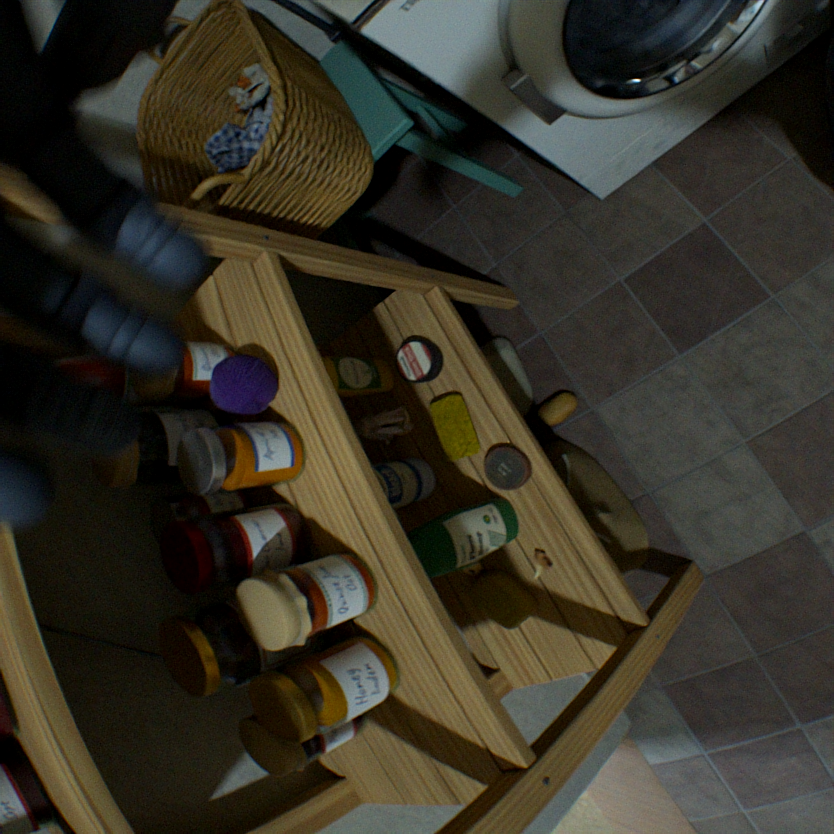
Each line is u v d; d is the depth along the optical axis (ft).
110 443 0.249
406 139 3.016
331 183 2.636
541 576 2.357
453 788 1.223
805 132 2.913
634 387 3.262
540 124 2.545
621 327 3.378
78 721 1.140
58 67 0.261
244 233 2.050
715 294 3.089
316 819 1.234
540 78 2.073
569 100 2.245
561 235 3.716
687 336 3.140
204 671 1.189
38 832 0.724
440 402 2.739
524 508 2.476
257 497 1.880
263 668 1.326
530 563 2.412
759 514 2.709
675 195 3.318
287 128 2.240
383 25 1.704
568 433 3.442
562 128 2.647
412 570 1.466
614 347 3.381
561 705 2.593
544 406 3.447
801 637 2.394
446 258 4.226
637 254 3.398
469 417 2.732
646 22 2.860
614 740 2.534
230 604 1.437
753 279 2.979
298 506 1.771
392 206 4.643
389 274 2.694
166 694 1.429
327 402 1.750
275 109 2.164
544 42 1.884
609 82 2.341
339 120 2.706
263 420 1.940
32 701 0.603
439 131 3.720
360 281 2.618
